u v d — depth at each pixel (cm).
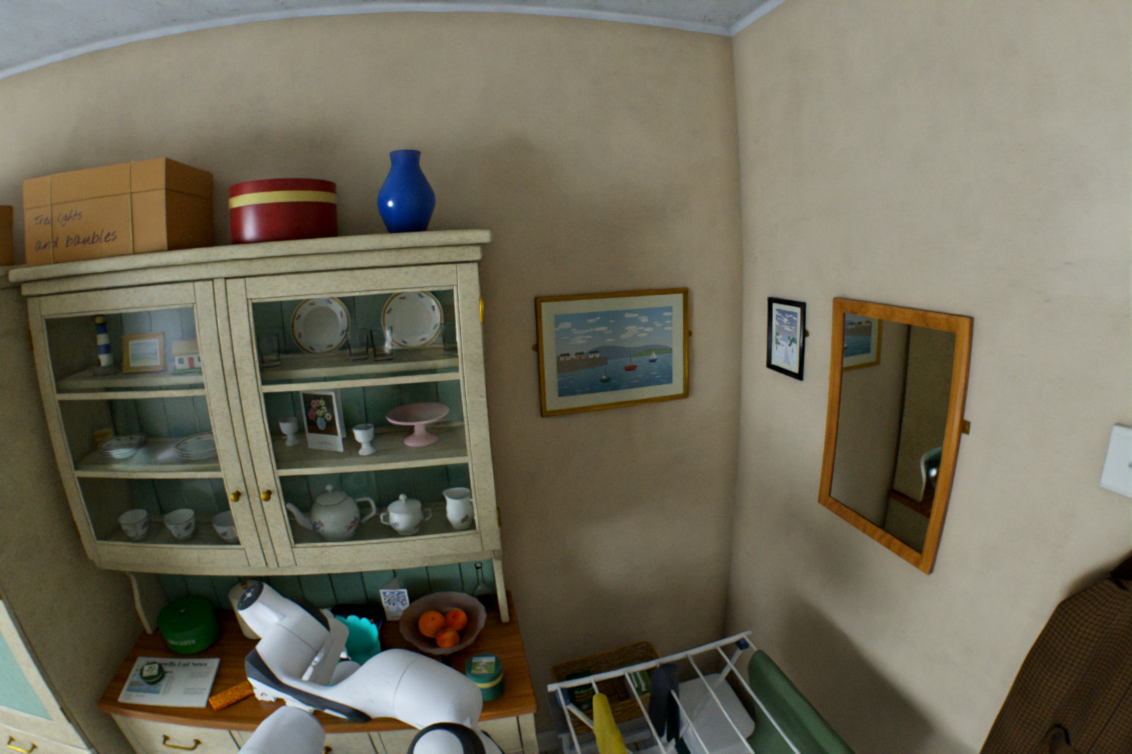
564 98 132.9
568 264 138.2
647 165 141.2
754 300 147.6
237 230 91.1
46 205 73.8
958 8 68.8
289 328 117.1
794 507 130.2
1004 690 59.1
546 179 134.1
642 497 152.3
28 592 61.8
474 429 107.3
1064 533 55.3
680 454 154.1
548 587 147.4
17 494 67.5
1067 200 56.1
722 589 166.1
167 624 96.1
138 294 84.5
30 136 90.6
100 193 78.4
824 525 117.2
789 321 130.9
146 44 99.4
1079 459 54.5
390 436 118.7
